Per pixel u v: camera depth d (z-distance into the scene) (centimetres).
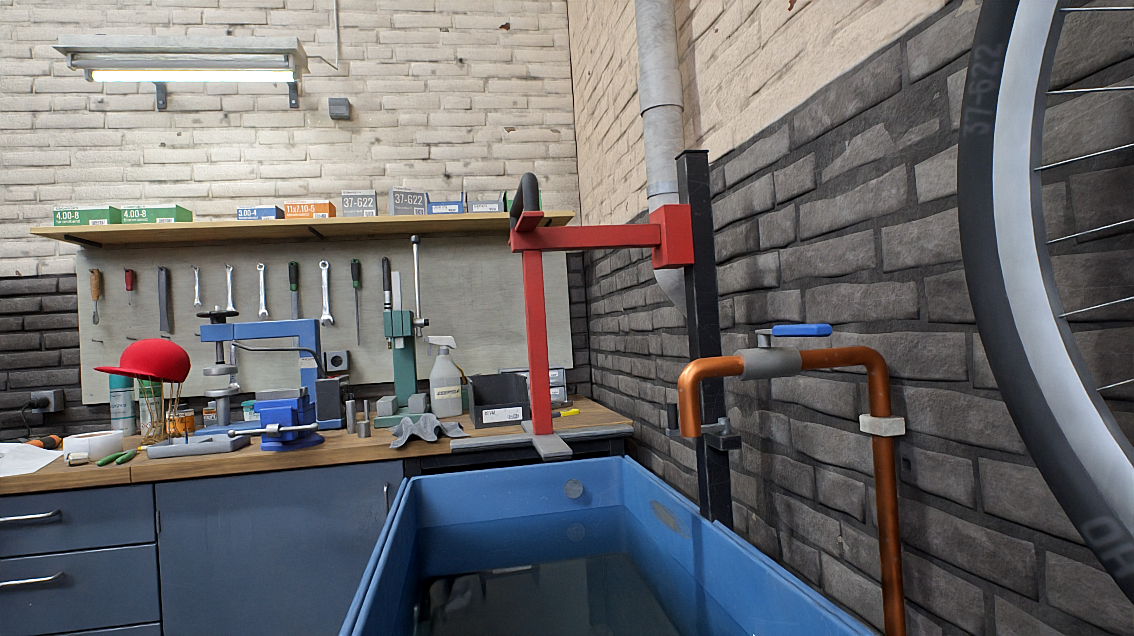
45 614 129.3
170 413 166.1
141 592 132.8
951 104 55.7
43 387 191.6
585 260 221.3
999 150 40.8
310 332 172.3
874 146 66.7
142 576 133.0
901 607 63.9
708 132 109.9
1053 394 37.8
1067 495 36.4
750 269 96.5
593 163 200.0
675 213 90.1
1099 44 42.3
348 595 140.6
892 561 64.0
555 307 219.9
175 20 202.2
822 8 74.0
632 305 164.8
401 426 146.1
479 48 220.4
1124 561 33.4
